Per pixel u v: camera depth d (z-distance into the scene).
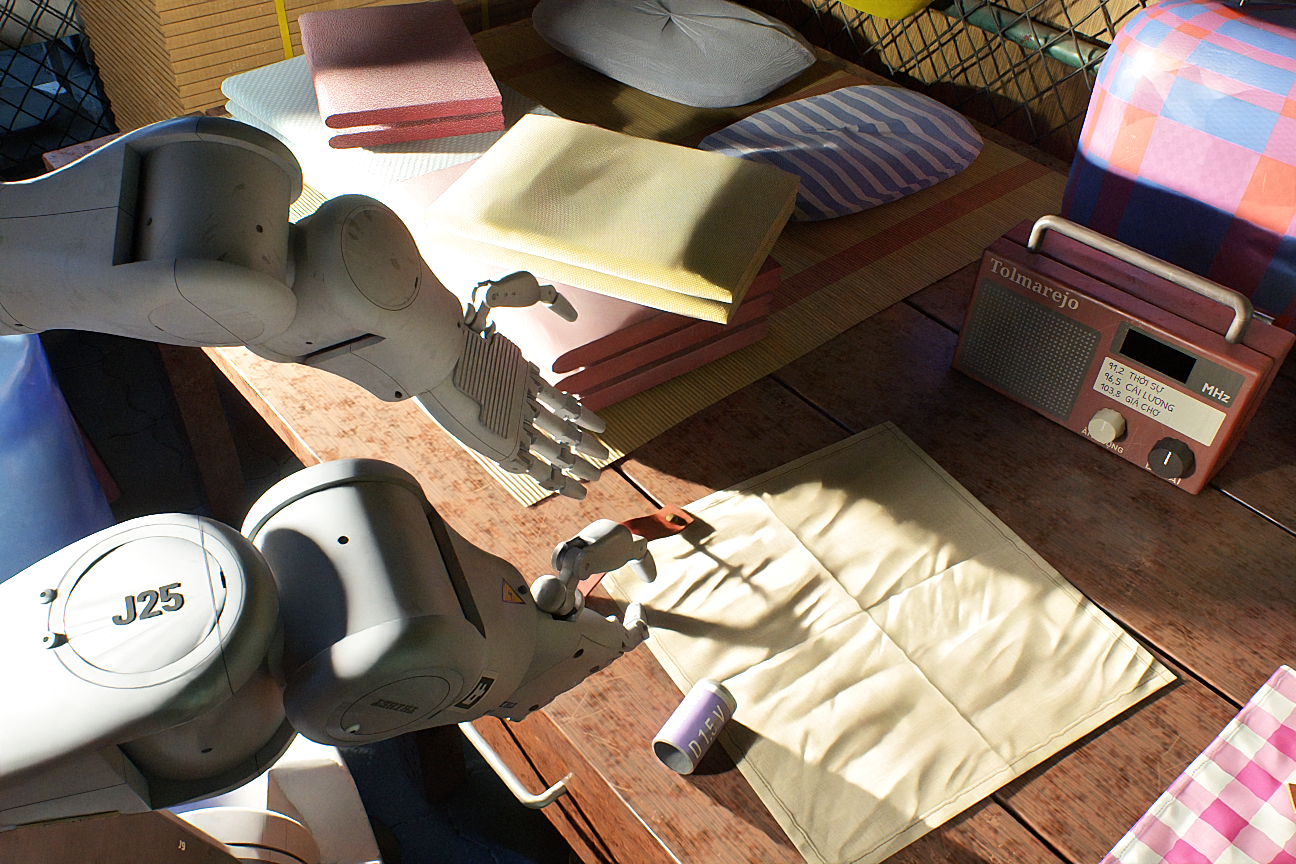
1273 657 0.849
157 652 0.385
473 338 0.710
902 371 1.088
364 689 0.408
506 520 0.924
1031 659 0.838
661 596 0.869
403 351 0.636
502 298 0.733
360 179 1.183
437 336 0.646
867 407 1.047
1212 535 0.941
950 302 1.178
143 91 1.803
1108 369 0.971
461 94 1.219
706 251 0.958
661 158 1.077
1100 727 0.798
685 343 1.030
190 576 0.402
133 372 1.996
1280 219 1.025
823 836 0.727
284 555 0.433
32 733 0.374
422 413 1.018
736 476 0.973
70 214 0.549
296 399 1.026
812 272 1.200
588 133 1.107
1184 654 0.848
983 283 1.018
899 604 0.873
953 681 0.821
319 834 1.021
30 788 0.388
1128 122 1.082
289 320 0.573
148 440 1.869
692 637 0.841
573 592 0.551
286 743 0.453
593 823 0.896
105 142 1.358
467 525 0.918
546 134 1.101
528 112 1.299
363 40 1.308
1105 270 0.979
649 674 0.816
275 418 1.017
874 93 1.386
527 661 0.496
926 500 0.958
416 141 1.237
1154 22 1.039
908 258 1.229
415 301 0.624
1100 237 0.944
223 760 0.435
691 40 1.469
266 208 0.563
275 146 0.568
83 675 0.378
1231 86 1.005
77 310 0.558
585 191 1.027
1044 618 0.868
